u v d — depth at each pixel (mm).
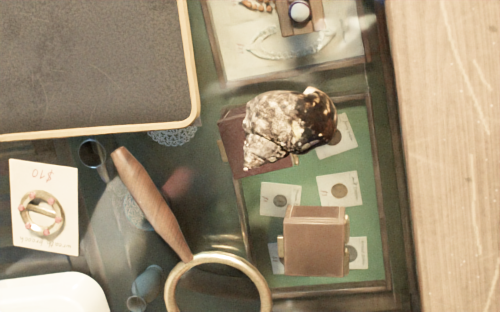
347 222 664
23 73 407
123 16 384
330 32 890
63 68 402
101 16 387
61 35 394
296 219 670
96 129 415
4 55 405
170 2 380
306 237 667
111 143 995
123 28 387
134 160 418
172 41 386
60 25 392
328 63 892
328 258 670
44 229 447
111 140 999
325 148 951
